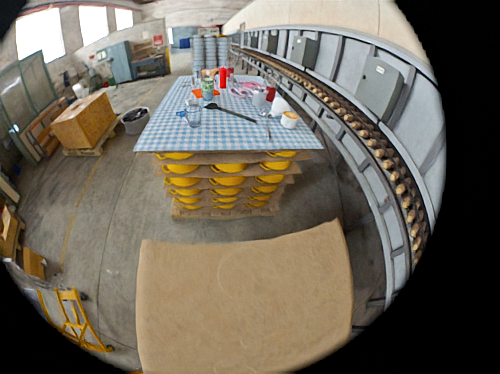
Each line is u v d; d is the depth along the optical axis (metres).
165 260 0.382
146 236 1.062
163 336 0.152
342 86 0.984
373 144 0.508
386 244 0.288
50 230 0.812
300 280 0.289
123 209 1.238
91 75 4.228
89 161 1.723
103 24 4.838
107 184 1.449
